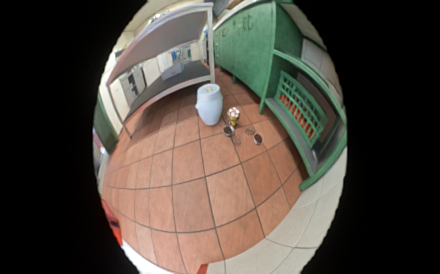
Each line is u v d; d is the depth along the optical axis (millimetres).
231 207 304
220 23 688
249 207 297
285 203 267
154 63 1473
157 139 521
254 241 206
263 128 550
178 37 690
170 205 293
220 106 493
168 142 502
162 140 513
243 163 415
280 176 352
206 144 486
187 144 489
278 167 382
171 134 542
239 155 441
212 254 187
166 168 399
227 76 1236
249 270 77
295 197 263
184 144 493
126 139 554
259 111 629
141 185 313
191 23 403
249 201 312
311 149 262
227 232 245
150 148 475
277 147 456
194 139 508
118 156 393
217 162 424
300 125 321
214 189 350
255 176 373
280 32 188
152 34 210
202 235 236
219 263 151
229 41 726
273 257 74
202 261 162
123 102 674
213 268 124
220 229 253
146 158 425
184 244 200
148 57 708
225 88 924
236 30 512
